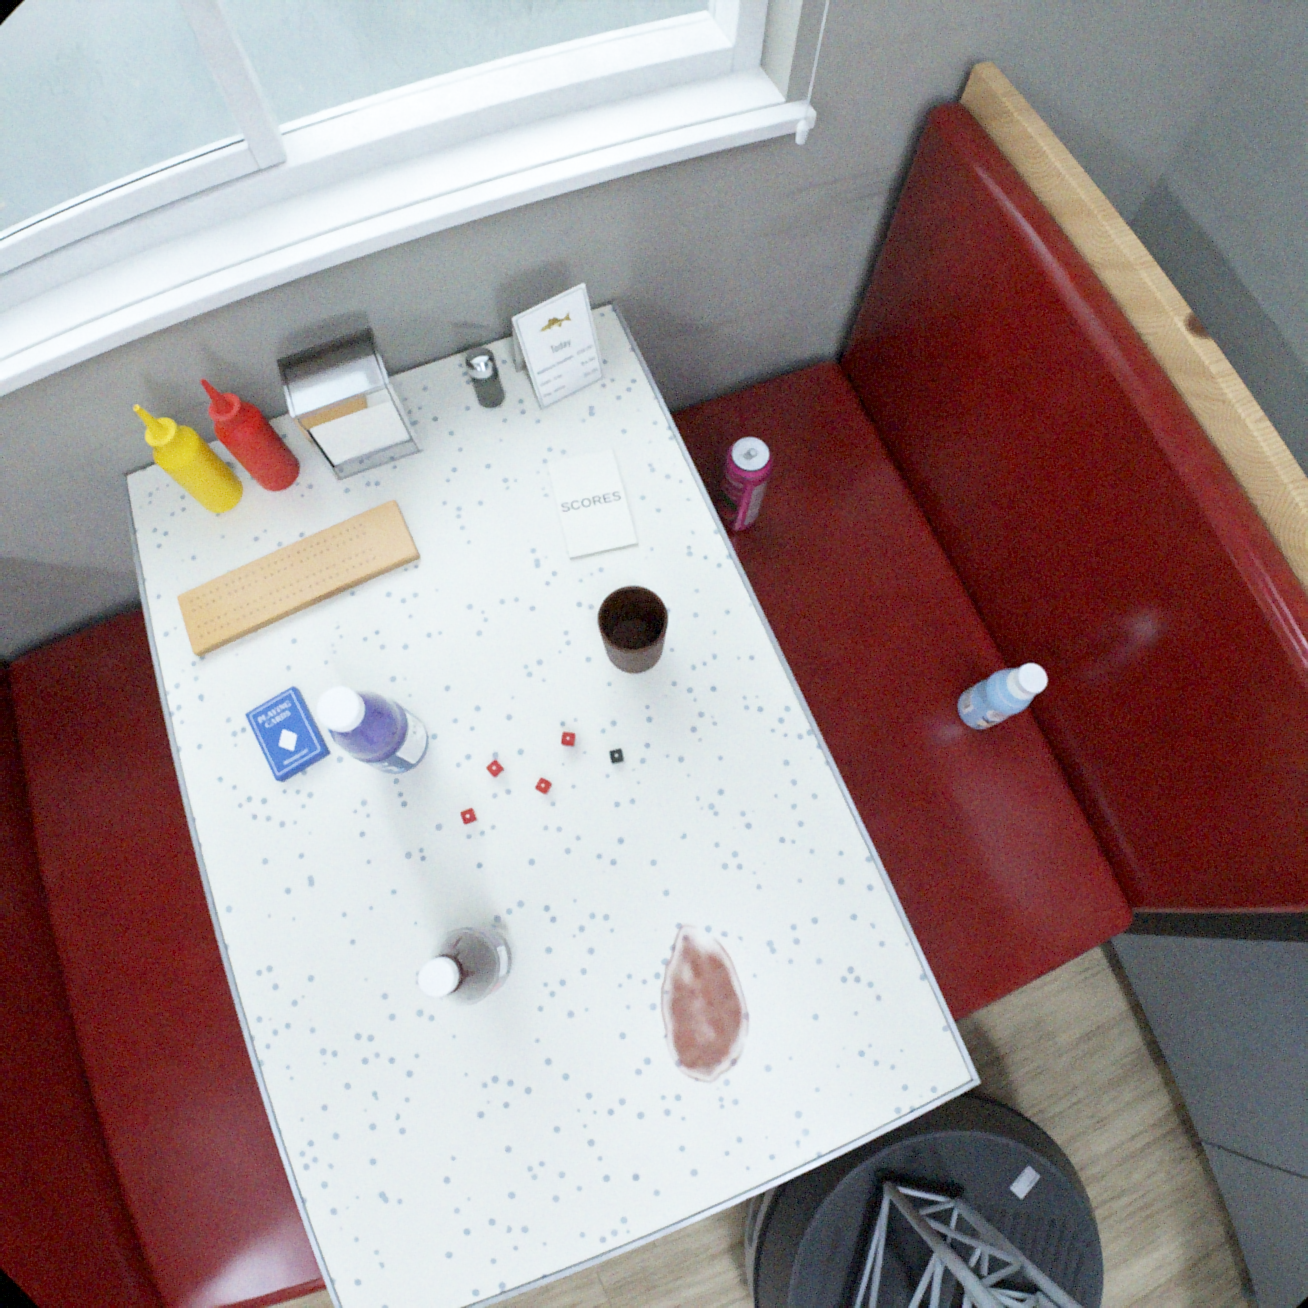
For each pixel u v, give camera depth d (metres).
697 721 0.923
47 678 1.209
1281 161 1.078
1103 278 0.867
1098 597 1.007
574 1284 1.355
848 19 0.815
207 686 0.919
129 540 1.142
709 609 0.966
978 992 1.108
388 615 0.952
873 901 0.866
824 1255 1.129
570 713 0.922
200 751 0.896
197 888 1.121
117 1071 1.036
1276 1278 1.171
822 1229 1.141
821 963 0.845
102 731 1.186
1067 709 1.165
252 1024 0.808
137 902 1.110
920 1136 1.186
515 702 0.924
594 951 0.844
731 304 1.226
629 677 0.937
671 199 0.978
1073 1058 1.496
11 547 1.033
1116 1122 1.458
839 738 1.216
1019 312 0.947
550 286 1.038
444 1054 0.807
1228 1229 1.385
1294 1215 1.104
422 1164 0.773
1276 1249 1.166
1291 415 1.257
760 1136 0.791
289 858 0.863
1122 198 1.340
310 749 0.882
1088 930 1.136
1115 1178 1.424
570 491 1.003
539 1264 0.746
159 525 0.982
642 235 1.018
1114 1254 1.378
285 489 1.001
